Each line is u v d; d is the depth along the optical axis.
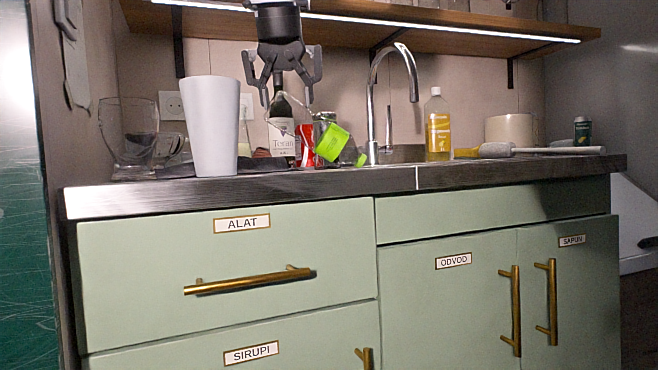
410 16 1.024
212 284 0.488
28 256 0.406
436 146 1.275
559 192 0.796
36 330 0.411
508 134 1.229
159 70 1.062
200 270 0.523
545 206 0.782
